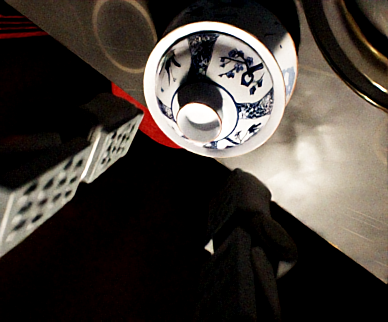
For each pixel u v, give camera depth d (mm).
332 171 256
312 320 1071
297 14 182
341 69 166
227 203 69
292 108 225
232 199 68
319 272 1233
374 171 244
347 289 1258
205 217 1030
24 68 956
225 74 154
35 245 707
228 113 165
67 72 1062
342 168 251
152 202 925
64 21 239
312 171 263
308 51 194
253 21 183
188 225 965
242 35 150
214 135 170
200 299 54
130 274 768
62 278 689
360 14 171
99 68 260
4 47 948
